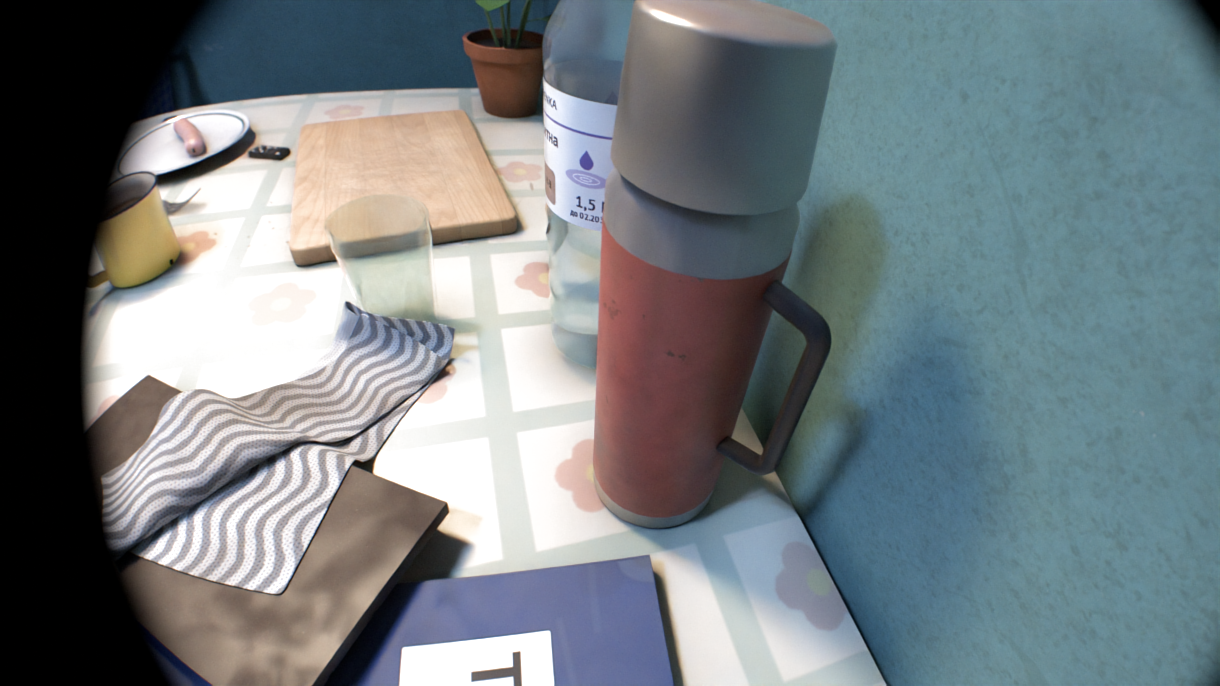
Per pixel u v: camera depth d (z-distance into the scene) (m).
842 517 0.348
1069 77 0.173
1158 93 0.146
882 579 0.315
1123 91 0.156
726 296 0.217
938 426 0.259
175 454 0.273
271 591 0.246
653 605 0.299
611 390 0.275
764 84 0.165
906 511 0.289
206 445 0.281
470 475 0.356
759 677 0.295
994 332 0.222
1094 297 0.179
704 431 0.282
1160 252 0.155
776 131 0.177
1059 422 0.198
